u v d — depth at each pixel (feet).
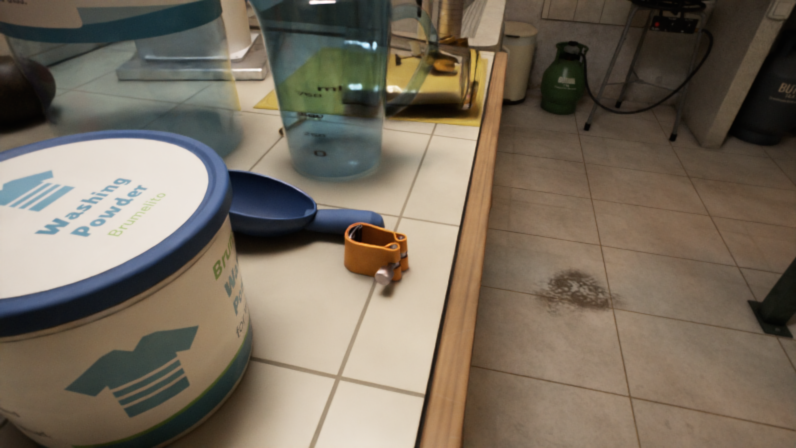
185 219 0.586
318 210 1.109
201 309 0.632
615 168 7.352
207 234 0.585
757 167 7.540
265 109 1.734
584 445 3.686
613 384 4.150
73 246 0.537
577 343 4.512
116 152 0.719
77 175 0.661
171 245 0.538
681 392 4.104
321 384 0.805
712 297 5.082
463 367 0.837
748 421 3.907
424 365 0.844
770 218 6.361
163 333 0.586
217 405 0.748
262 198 1.166
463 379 0.818
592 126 8.610
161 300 0.561
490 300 4.943
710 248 5.781
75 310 0.478
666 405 3.995
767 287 5.240
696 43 7.331
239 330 0.760
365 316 0.934
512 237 5.832
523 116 8.866
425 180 1.361
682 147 8.053
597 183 6.961
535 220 6.141
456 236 1.153
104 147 0.731
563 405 3.967
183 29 1.147
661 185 6.978
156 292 0.550
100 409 0.594
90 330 0.514
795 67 7.414
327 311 0.941
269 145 1.505
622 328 4.682
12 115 1.504
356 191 1.302
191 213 0.597
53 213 0.587
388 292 0.990
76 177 0.657
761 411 3.980
